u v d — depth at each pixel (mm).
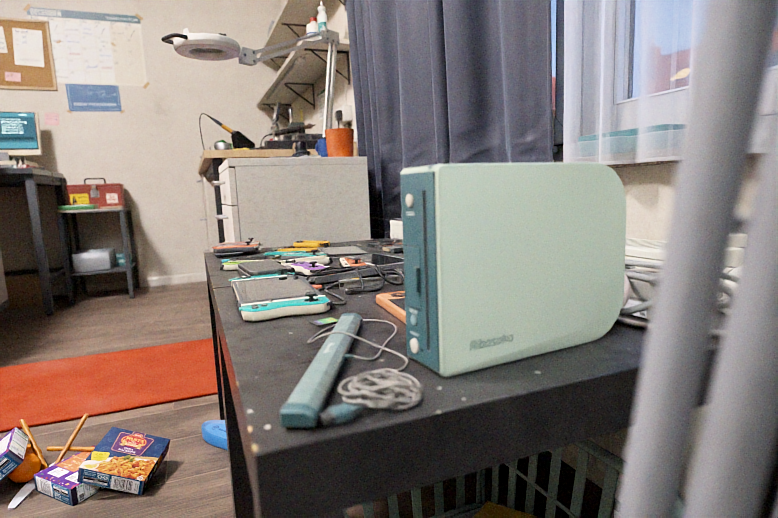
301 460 287
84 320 2482
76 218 3148
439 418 320
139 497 987
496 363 395
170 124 3321
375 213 1803
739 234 681
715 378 130
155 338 2110
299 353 447
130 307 2740
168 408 1401
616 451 756
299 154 1738
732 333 123
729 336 124
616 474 641
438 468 324
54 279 2725
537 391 348
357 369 401
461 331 376
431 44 1254
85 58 3095
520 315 401
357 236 1534
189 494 990
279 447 283
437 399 338
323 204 1481
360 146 1846
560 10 1088
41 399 1487
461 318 374
